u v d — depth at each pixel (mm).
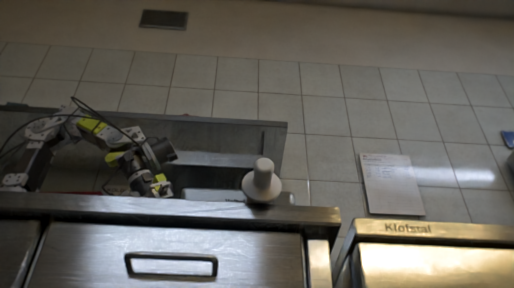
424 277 819
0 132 1609
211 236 820
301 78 2263
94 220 824
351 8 2736
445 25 2691
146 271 766
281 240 825
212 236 820
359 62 2387
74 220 824
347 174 1876
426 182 1880
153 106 2051
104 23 2440
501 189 1887
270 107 2107
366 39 2532
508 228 892
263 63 2319
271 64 2319
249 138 1626
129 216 815
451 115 2167
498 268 843
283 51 2399
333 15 2669
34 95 2038
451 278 822
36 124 1260
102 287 742
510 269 844
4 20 2386
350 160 1928
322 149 1957
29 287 733
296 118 2072
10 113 1544
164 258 746
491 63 2472
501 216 1795
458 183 1890
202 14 2570
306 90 2206
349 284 878
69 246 785
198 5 2628
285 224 831
